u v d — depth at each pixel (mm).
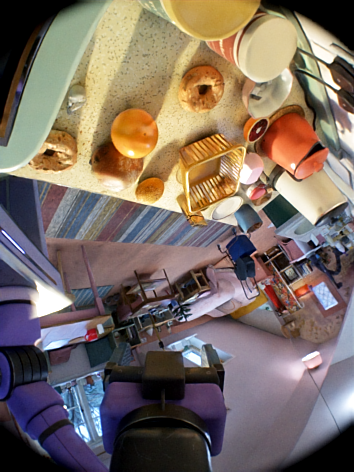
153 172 519
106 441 149
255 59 258
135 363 3941
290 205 1454
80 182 454
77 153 379
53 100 147
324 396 1771
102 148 392
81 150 396
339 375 2004
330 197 631
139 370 193
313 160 502
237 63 279
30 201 949
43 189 1443
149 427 129
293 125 506
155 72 335
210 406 152
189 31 199
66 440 367
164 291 4764
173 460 112
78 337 1986
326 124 575
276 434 2187
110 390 165
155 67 328
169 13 186
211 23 199
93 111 347
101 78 309
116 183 423
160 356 181
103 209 1864
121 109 364
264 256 6099
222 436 152
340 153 717
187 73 348
